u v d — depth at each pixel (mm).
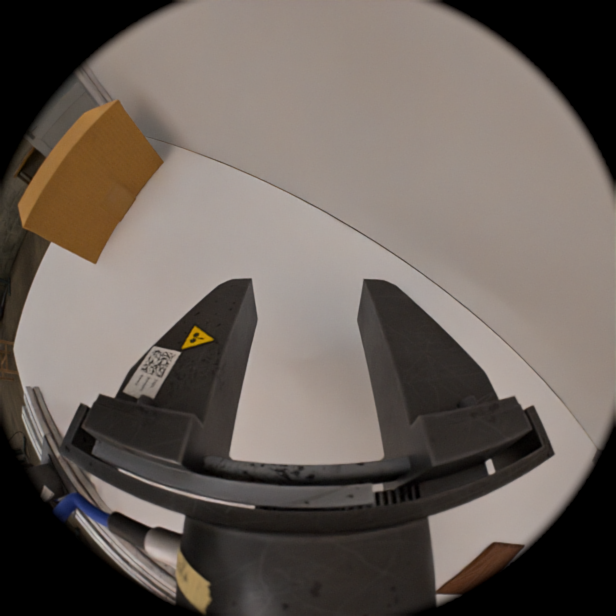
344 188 201
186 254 265
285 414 217
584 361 110
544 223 84
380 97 96
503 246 125
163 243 273
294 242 256
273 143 196
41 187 136
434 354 69
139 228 285
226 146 247
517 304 155
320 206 258
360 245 250
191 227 274
